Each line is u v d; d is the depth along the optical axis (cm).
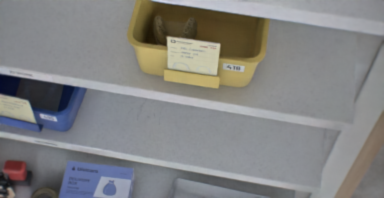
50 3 98.8
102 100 114.9
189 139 110.5
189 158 108.4
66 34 95.3
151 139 110.4
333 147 129.1
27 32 95.5
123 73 91.4
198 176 150.5
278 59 93.0
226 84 89.4
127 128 111.6
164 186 149.0
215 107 90.0
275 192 148.3
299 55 93.4
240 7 70.9
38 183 149.2
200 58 82.6
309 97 89.3
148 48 83.3
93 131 111.2
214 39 94.5
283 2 70.0
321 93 89.7
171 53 82.8
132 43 83.7
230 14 96.3
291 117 88.2
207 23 96.2
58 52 93.4
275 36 95.4
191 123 112.3
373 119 117.3
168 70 85.7
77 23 96.6
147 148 109.4
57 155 153.4
